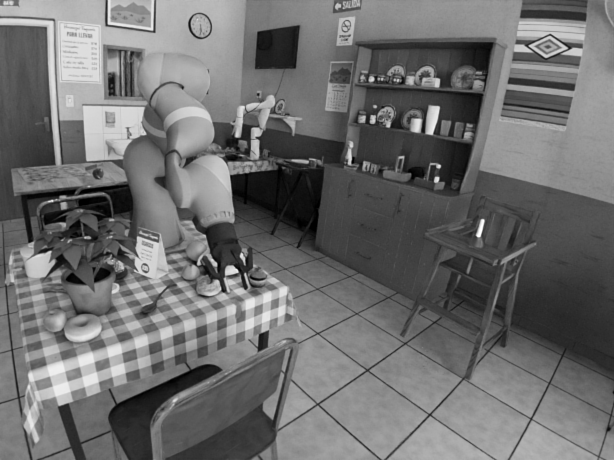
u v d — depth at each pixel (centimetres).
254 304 113.2
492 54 210.2
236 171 356.6
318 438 146.1
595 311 202.2
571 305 213.7
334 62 335.0
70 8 305.4
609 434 144.6
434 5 250.5
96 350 82.0
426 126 258.5
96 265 99.7
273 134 425.2
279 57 369.1
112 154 381.5
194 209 85.7
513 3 208.6
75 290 87.4
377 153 313.7
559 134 204.9
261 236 364.8
